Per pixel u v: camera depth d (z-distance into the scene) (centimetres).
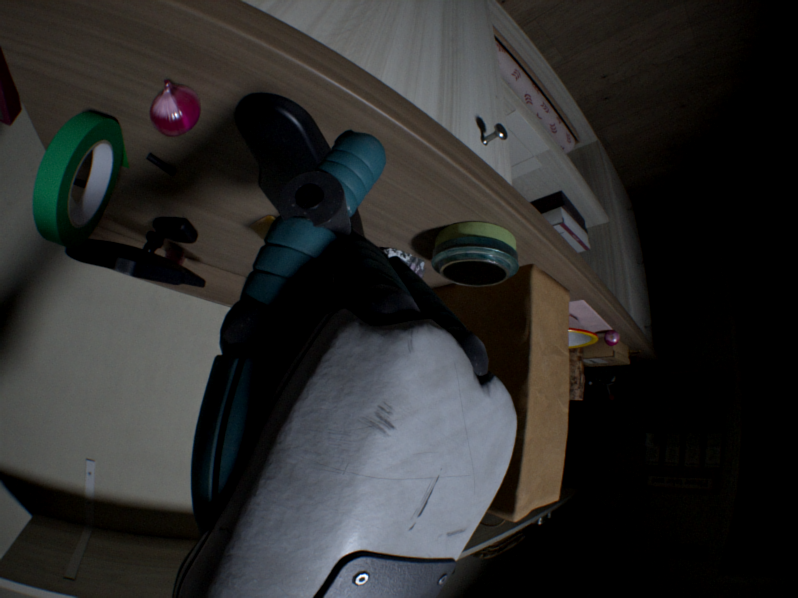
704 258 136.9
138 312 47.3
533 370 34.3
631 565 111.9
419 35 29.0
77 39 10.3
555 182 76.3
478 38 40.5
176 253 47.6
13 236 30.8
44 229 14.5
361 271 6.8
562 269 38.1
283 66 15.7
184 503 45.0
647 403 145.6
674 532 102.6
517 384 34.8
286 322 6.2
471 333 7.0
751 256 132.4
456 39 34.9
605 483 148.6
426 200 28.7
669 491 115.3
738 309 133.1
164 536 40.2
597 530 137.9
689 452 114.2
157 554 34.1
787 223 101.6
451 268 33.2
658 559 101.7
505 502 30.3
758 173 85.3
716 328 123.3
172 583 28.8
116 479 37.8
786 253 125.4
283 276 6.5
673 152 99.6
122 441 40.6
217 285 56.8
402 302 5.7
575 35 69.8
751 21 34.9
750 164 83.7
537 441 33.8
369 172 7.9
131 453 41.2
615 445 153.3
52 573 16.1
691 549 89.7
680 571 88.0
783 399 238.3
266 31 14.1
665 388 139.3
